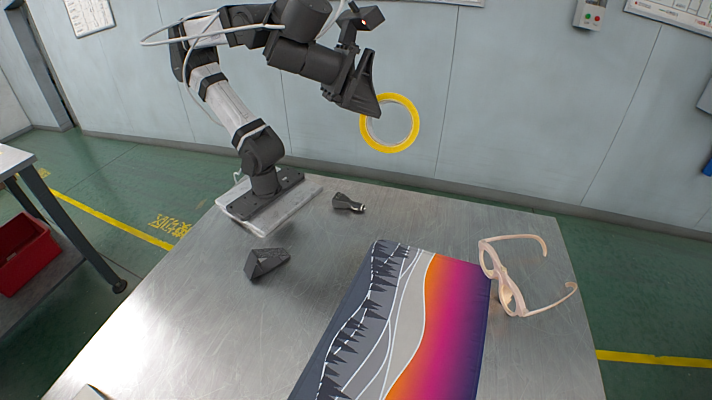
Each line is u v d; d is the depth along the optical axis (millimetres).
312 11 294
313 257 488
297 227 548
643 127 1248
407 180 2032
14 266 823
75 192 1983
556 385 290
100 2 1729
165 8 1662
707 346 870
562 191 1690
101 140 2934
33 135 3424
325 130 1977
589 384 282
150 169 2278
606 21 1030
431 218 571
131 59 2052
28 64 2591
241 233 531
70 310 1088
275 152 531
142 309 376
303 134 2052
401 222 561
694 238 1480
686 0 803
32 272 906
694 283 1184
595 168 1511
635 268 1339
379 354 347
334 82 402
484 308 398
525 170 1697
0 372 746
